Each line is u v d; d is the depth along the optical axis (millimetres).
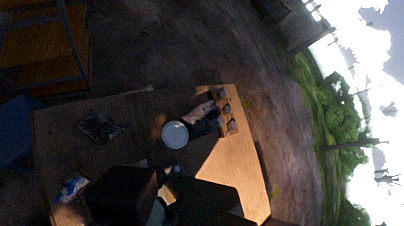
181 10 1695
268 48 2611
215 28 1916
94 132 260
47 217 598
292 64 3109
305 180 2130
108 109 300
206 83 1537
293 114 2382
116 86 1085
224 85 490
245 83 1869
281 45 3101
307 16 2438
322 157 2797
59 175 215
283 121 2126
